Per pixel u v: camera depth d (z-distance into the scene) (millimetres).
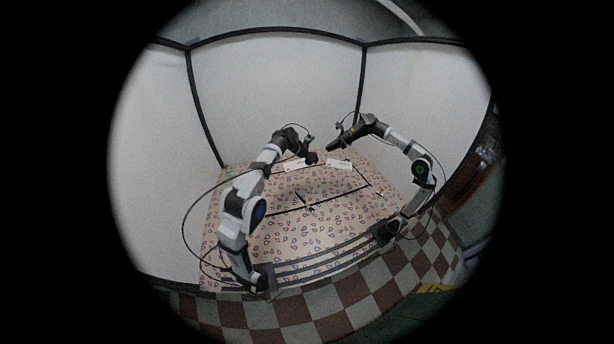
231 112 661
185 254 243
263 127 815
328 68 660
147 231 115
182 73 306
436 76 245
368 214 564
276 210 598
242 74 533
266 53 495
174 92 291
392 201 615
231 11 344
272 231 501
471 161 770
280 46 488
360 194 679
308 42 507
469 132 178
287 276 338
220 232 164
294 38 470
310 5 496
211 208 560
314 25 684
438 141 356
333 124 984
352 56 621
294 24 643
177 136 362
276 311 480
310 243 460
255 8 408
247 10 399
